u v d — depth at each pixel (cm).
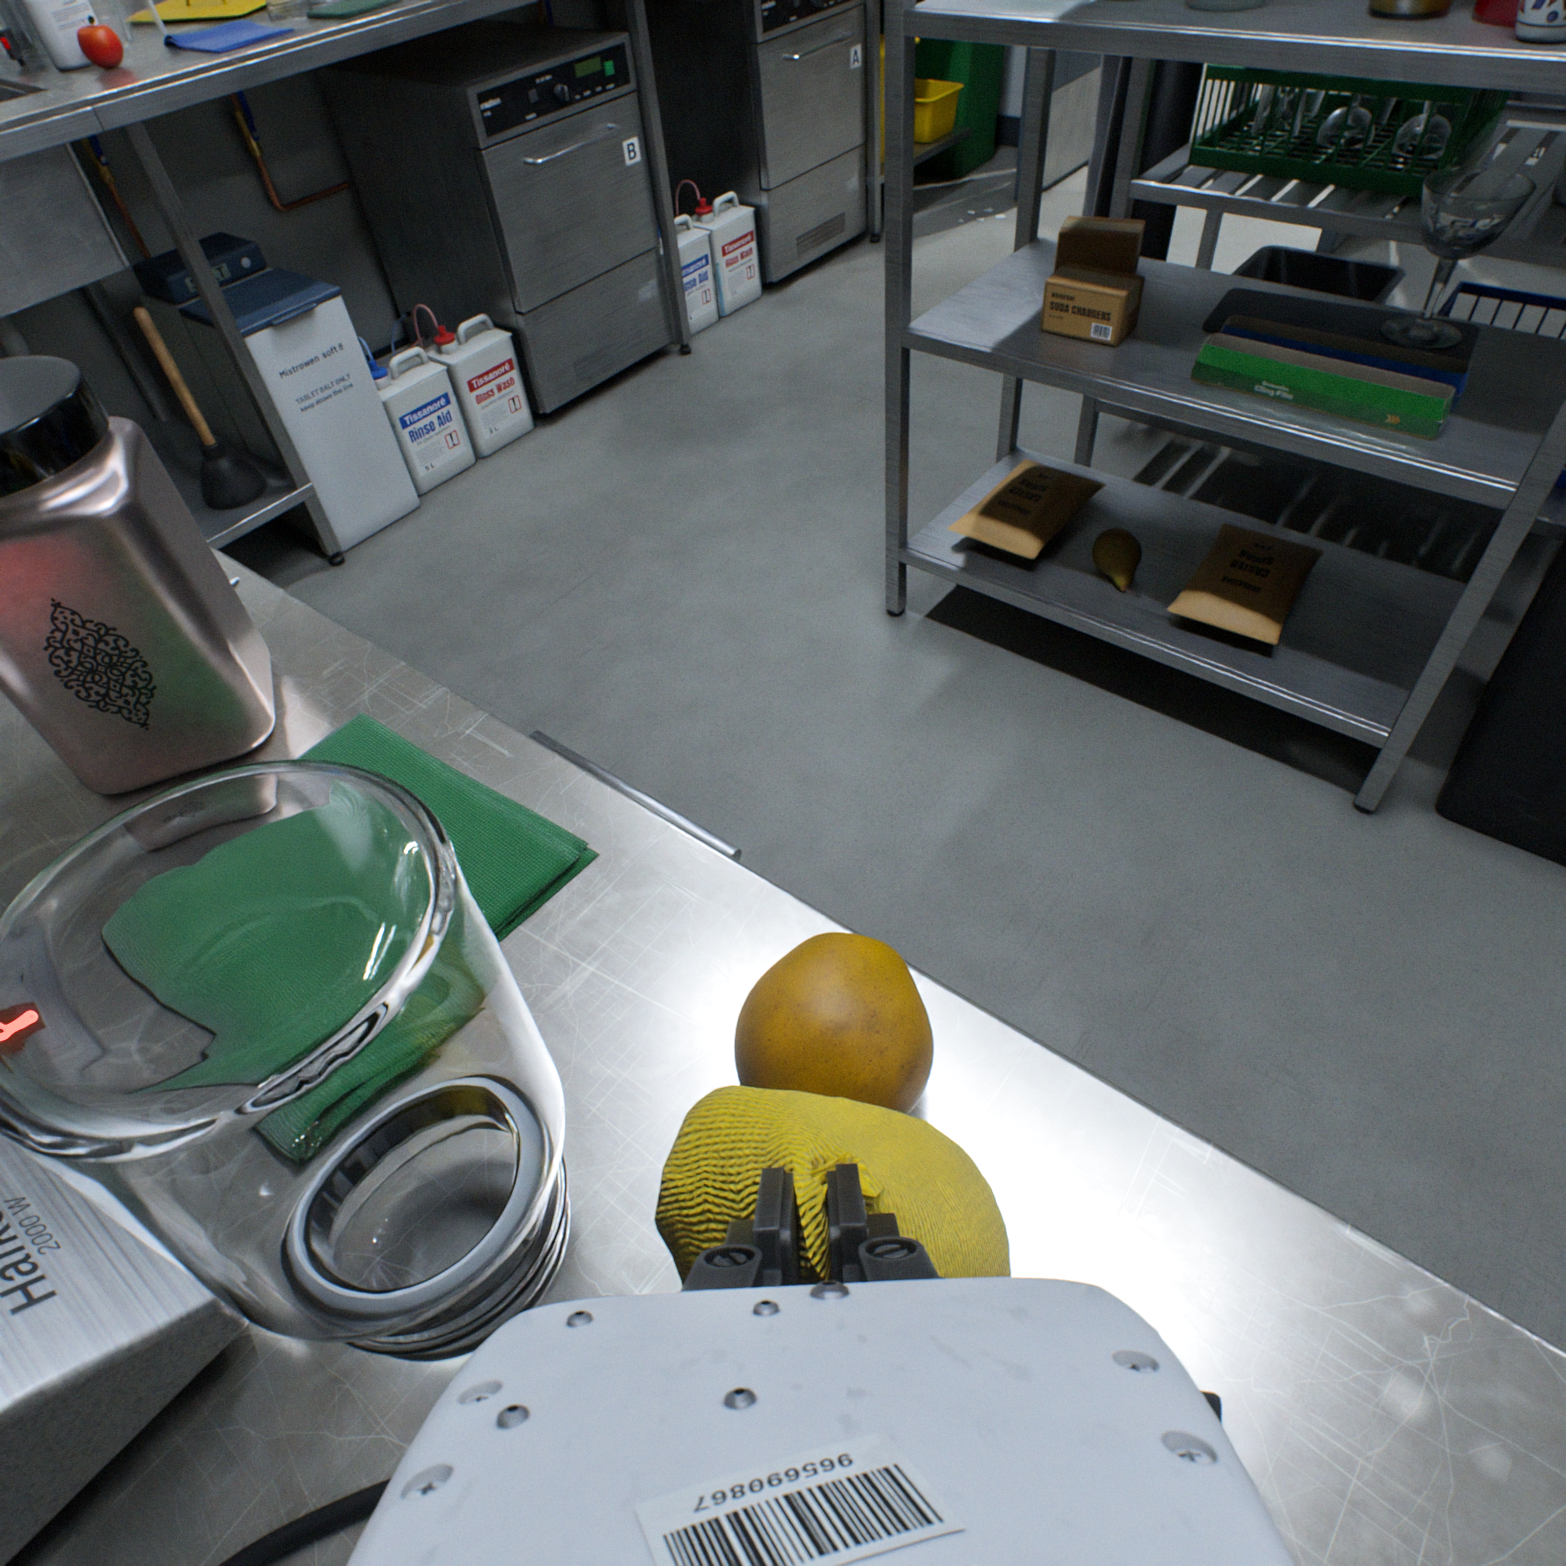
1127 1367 12.5
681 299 265.8
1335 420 125.8
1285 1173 118.7
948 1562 8.7
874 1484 9.8
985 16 117.2
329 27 173.0
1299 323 143.5
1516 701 132.9
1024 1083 35.0
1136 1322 13.6
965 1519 9.3
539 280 232.0
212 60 161.7
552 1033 37.7
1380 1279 29.9
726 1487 9.9
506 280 229.1
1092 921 144.5
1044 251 168.1
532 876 42.1
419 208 232.1
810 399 254.2
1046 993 137.4
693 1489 9.9
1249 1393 28.2
